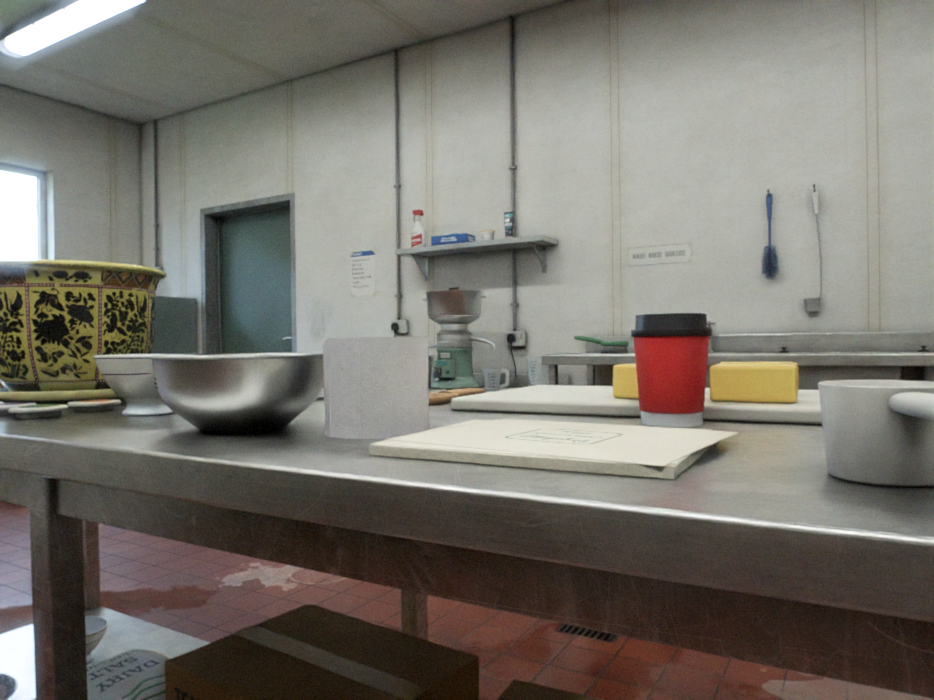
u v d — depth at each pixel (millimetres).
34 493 744
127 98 5197
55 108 5195
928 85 2961
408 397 678
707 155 3447
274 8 3851
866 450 420
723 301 3419
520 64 3974
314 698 938
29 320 1023
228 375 675
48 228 5223
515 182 4003
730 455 542
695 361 723
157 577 2794
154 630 1788
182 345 5333
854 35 3103
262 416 709
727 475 460
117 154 5639
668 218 3553
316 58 4537
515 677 1923
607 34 3703
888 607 314
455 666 1029
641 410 756
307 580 2748
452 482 449
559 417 841
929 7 2952
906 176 3010
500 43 4039
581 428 653
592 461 474
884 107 3048
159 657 1406
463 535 433
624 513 379
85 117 5401
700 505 376
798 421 736
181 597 2567
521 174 3982
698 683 1871
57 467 673
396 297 4444
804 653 363
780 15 3261
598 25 3728
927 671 334
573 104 3811
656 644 2121
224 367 673
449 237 4042
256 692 955
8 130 4902
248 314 5390
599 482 443
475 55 4127
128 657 1395
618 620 415
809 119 3206
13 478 782
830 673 356
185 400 686
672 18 3524
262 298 5307
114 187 5616
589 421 794
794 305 3253
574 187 3816
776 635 370
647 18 3590
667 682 1880
